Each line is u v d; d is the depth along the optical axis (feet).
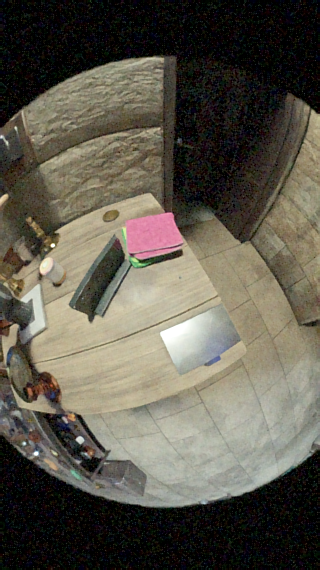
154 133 0.968
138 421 2.443
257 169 2.504
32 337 0.854
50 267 0.920
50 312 0.995
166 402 2.762
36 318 0.907
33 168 0.652
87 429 2.044
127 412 2.564
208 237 5.012
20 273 1.176
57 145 0.590
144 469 1.306
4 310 0.572
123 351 0.904
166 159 1.377
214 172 4.572
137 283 1.131
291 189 2.227
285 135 0.959
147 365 0.867
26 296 0.993
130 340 0.941
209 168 4.502
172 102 0.580
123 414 2.520
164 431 2.299
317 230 2.022
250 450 1.443
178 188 5.987
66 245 1.326
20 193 0.719
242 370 3.077
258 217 3.631
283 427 1.648
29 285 1.105
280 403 2.306
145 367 0.860
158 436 2.201
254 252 4.791
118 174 1.326
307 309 3.042
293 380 2.619
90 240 1.339
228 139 2.834
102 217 1.462
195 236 5.014
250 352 3.291
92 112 0.438
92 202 1.500
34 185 0.792
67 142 0.633
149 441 2.087
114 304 1.053
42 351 0.827
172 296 1.087
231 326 0.828
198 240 4.933
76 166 0.958
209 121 2.365
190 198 5.910
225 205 4.644
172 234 1.178
